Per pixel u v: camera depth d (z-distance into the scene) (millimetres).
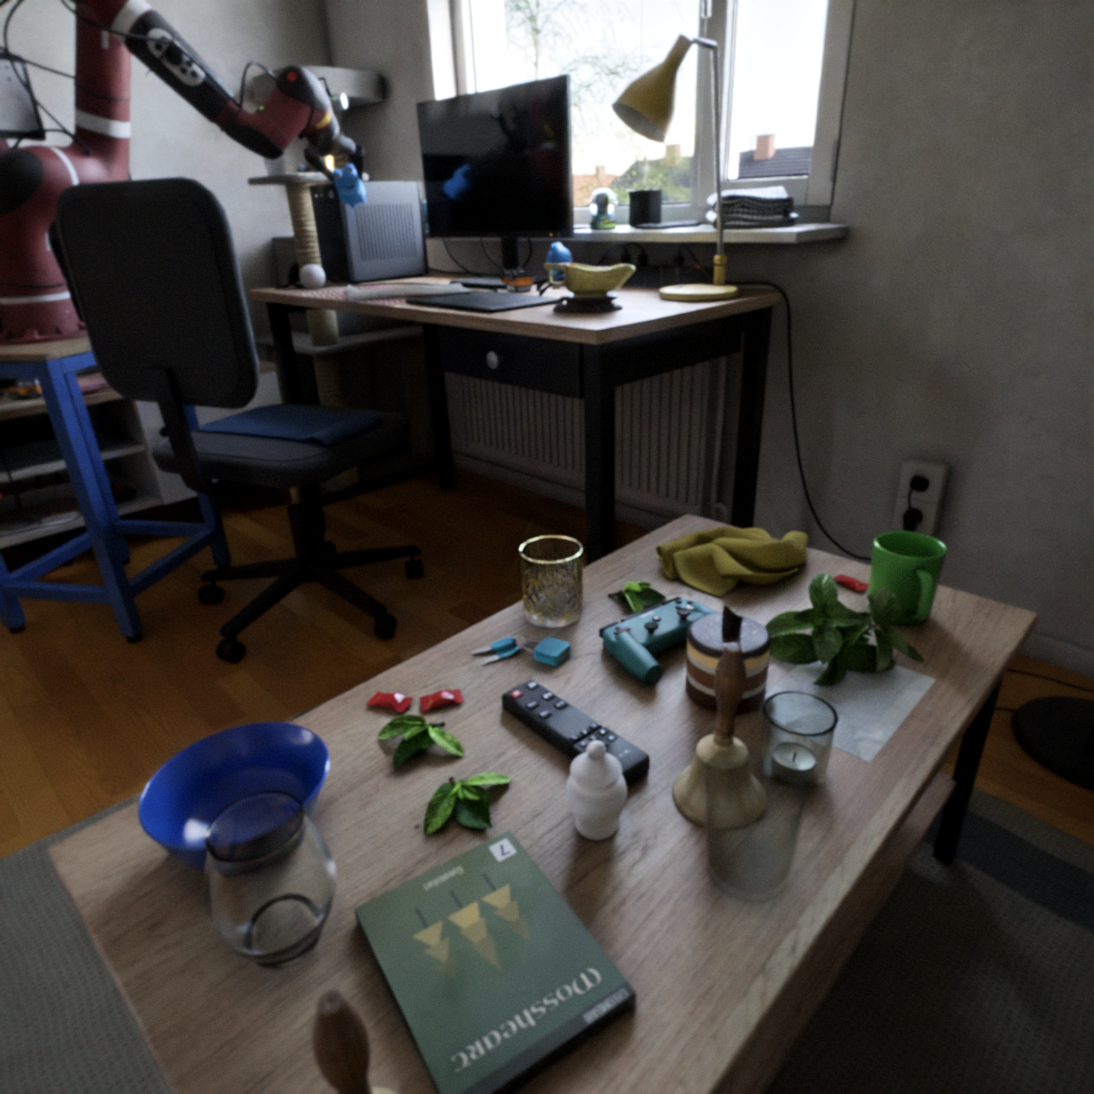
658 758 715
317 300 1779
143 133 2302
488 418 2490
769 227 1590
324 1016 338
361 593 1745
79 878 610
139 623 1761
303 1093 454
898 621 913
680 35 1296
